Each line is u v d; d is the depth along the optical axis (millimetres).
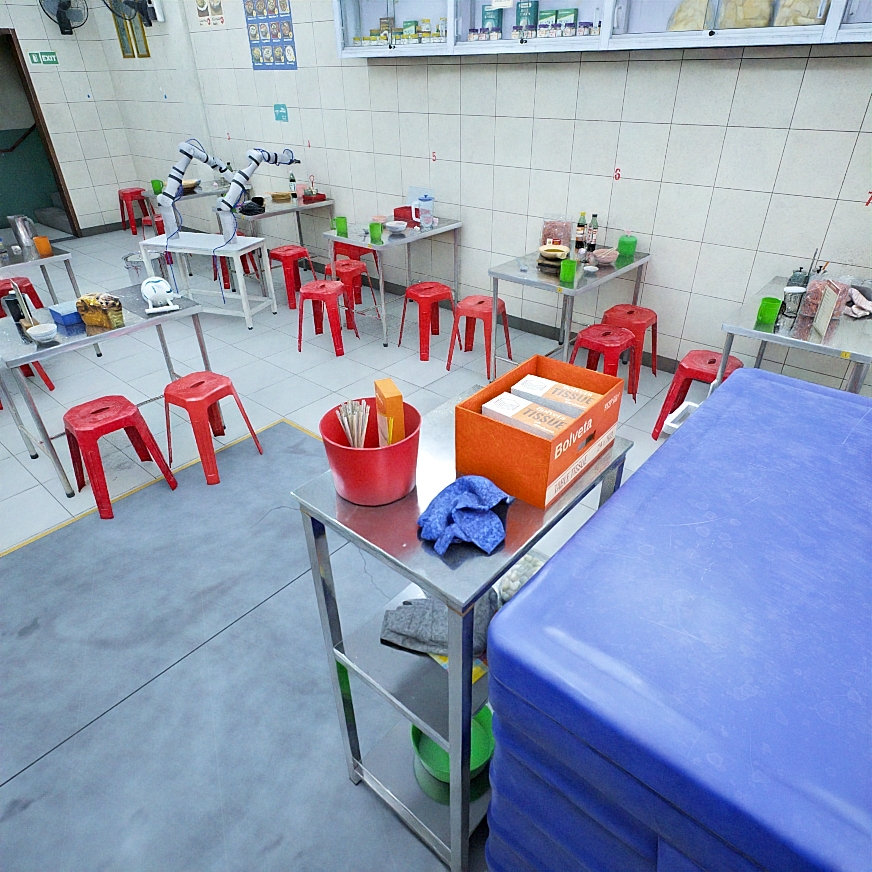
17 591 2371
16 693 1982
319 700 1942
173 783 1724
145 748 1814
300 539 2605
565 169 3822
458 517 1029
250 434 3358
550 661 794
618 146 3545
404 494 1135
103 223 7539
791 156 3007
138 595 2343
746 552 962
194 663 2070
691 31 2880
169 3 5673
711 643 814
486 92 3962
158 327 3433
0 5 6122
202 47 5714
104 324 2752
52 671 2052
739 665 783
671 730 709
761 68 2939
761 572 924
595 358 3671
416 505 1118
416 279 5113
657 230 3599
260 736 1840
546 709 804
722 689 754
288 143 5472
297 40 4876
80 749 1815
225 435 3354
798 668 778
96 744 1827
